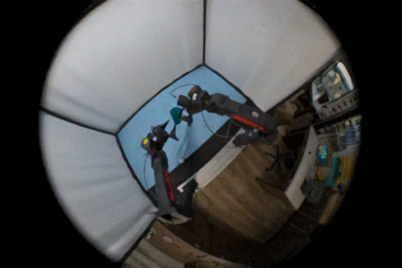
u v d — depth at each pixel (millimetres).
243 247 494
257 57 446
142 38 327
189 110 405
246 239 735
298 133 980
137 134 701
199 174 585
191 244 353
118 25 153
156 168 305
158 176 275
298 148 1024
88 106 305
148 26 280
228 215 1021
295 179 524
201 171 596
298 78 291
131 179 548
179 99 347
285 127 1475
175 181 593
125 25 183
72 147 162
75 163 145
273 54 331
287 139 1291
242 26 325
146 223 301
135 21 201
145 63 498
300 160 634
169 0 183
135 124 729
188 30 473
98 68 242
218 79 865
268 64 413
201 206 1101
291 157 819
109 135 605
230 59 643
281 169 1218
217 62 793
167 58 606
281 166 1237
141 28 264
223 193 1169
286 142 1350
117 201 274
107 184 303
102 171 326
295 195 455
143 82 609
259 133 323
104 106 439
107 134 582
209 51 733
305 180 477
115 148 607
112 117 565
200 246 373
